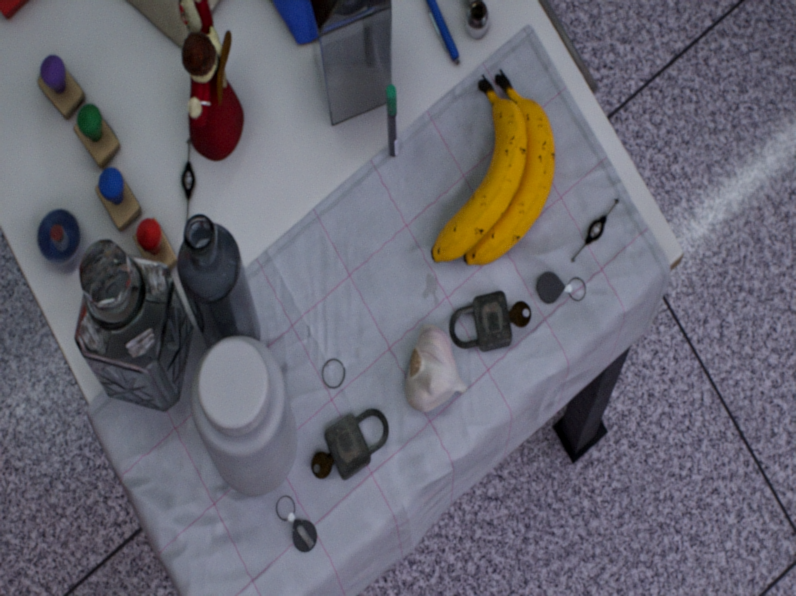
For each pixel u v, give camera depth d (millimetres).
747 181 2447
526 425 1744
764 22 2487
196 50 1531
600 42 2489
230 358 1434
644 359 2408
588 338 1644
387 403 1639
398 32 1702
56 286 1669
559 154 1675
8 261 2461
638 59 2483
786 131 2458
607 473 2383
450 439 1628
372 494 1623
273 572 1613
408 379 1614
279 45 1704
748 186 2446
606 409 2398
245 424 1427
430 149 1680
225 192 1680
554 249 1659
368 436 1634
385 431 1623
